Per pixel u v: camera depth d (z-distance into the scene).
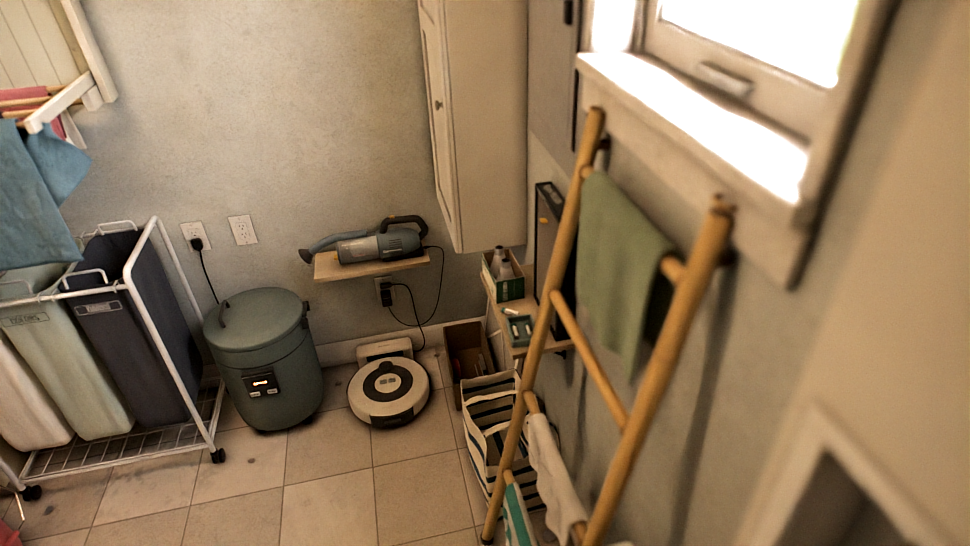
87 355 1.694
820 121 0.522
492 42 1.402
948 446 0.363
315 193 1.973
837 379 0.448
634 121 0.881
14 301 1.508
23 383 1.686
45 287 1.807
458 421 2.136
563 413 1.663
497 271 1.608
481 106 1.487
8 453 1.926
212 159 1.829
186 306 2.107
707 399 0.830
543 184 1.372
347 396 2.209
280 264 2.097
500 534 1.764
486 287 1.625
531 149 1.548
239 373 1.874
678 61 0.905
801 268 0.593
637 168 0.934
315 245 1.968
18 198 1.338
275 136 1.833
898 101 0.456
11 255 1.407
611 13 0.971
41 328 1.591
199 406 2.246
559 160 1.314
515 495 1.453
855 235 0.520
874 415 0.418
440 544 1.745
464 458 1.999
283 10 1.638
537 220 1.428
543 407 1.892
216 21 1.616
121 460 1.915
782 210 0.558
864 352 0.417
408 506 1.854
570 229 1.109
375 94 1.830
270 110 1.785
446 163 1.610
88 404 1.773
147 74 1.651
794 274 0.595
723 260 0.707
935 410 0.368
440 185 1.944
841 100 0.489
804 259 0.586
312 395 2.074
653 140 0.831
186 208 1.900
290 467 1.995
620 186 1.012
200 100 1.723
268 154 1.861
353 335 2.360
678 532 1.004
